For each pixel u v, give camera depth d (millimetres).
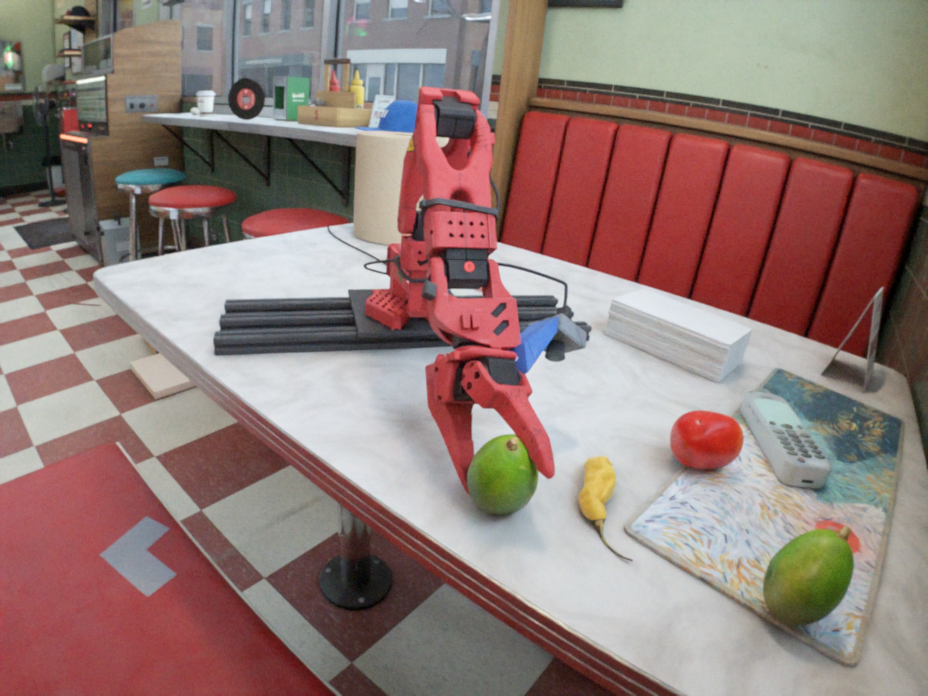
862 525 359
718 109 1209
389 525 354
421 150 401
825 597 248
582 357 606
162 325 570
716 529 352
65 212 4121
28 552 564
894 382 634
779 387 576
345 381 502
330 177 2199
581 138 1350
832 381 615
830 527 357
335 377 507
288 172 2380
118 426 1551
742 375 605
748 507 376
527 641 1053
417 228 503
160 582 574
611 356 617
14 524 599
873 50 945
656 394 540
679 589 305
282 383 485
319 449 402
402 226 497
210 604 561
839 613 280
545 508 367
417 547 342
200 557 627
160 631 514
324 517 1332
